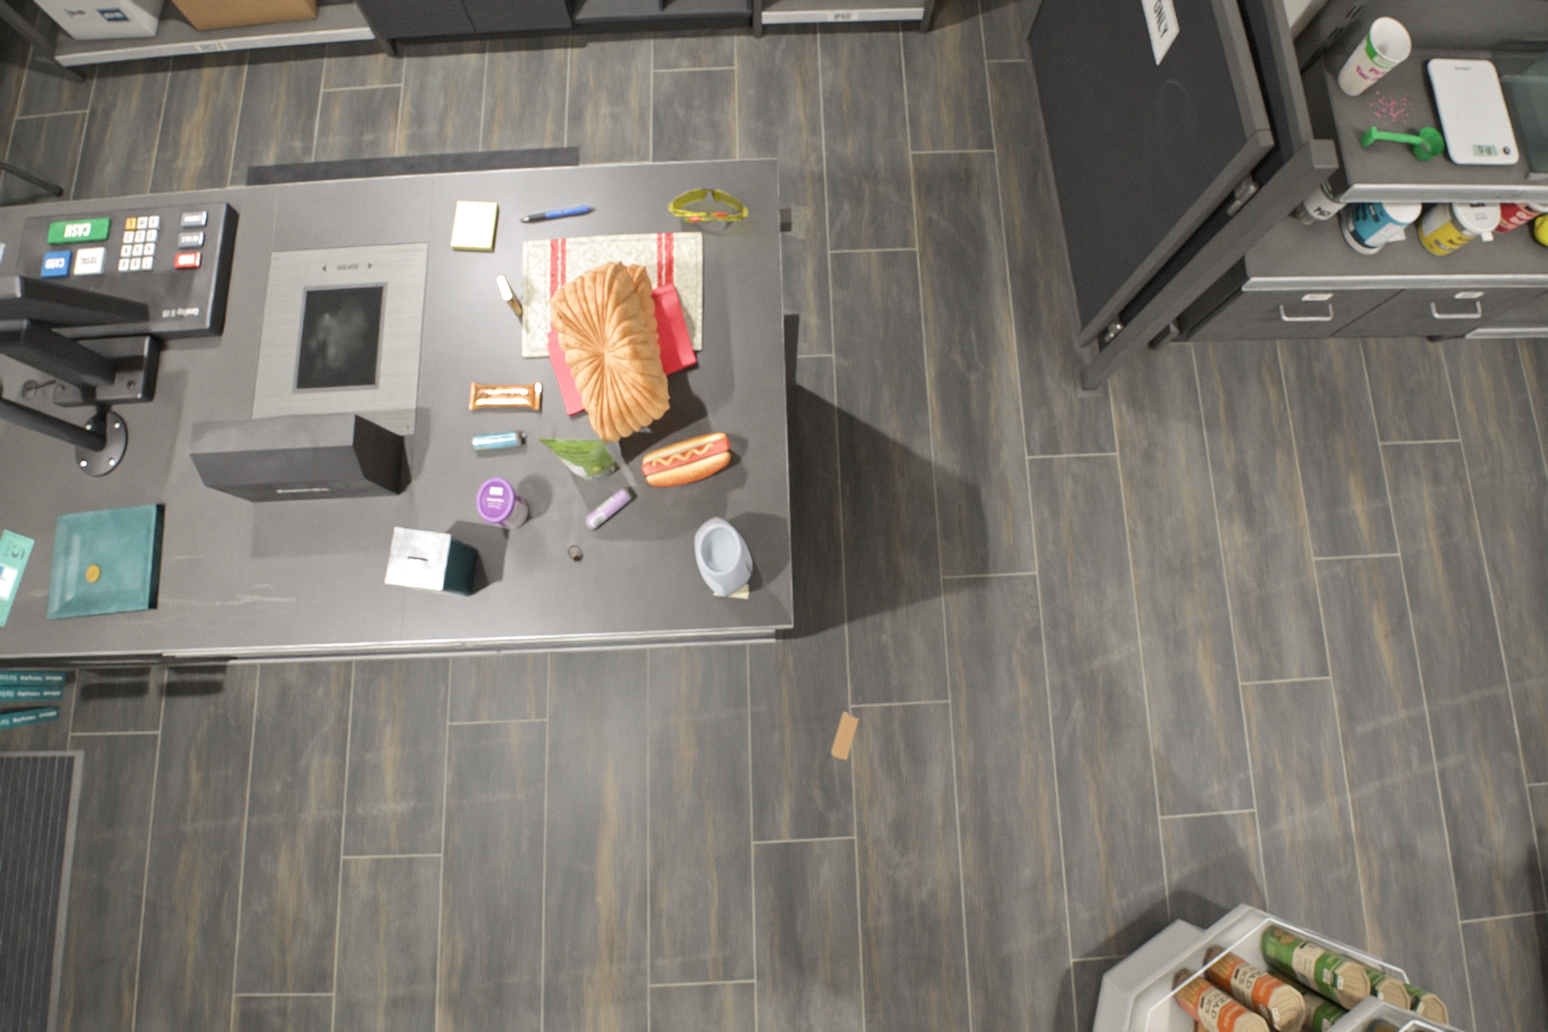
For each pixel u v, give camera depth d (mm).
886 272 2244
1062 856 1933
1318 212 1713
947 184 2304
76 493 1157
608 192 1266
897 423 2153
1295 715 2006
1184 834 1945
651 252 1239
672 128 2332
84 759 1949
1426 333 2074
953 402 2167
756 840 1933
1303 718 2004
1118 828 1946
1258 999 1372
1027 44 2232
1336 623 2055
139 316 1091
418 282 1231
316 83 2358
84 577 1127
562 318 993
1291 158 1256
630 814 1942
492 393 1177
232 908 1884
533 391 1182
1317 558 2090
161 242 1206
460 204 1248
